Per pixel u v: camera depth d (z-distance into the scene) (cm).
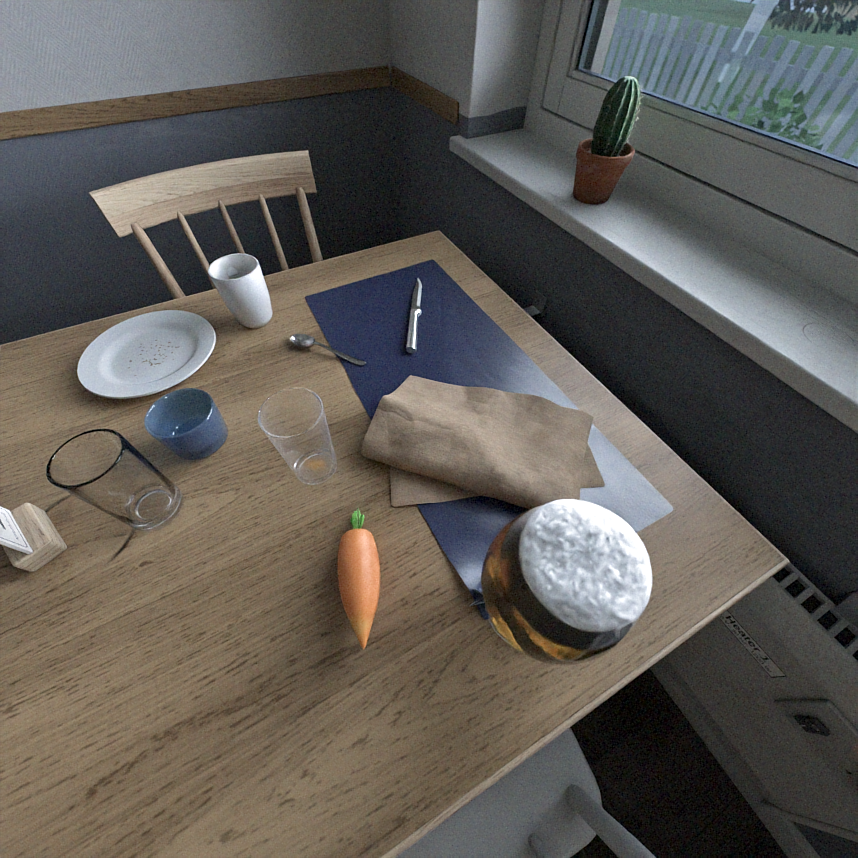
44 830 28.7
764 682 56.8
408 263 73.7
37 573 39.7
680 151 62.5
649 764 87.2
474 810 49.9
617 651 35.8
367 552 37.4
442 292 68.2
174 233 105.9
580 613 22.9
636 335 65.1
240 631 36.6
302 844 28.4
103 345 57.6
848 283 50.5
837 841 67.6
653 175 67.3
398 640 36.2
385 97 105.6
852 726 47.1
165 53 81.7
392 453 45.1
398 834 28.7
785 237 54.5
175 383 52.9
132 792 30.0
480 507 44.0
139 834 28.6
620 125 58.1
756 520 58.5
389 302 66.4
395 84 101.3
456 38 76.5
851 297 50.8
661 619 37.4
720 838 80.3
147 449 48.6
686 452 65.0
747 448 55.5
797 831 74.3
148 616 37.3
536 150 81.3
